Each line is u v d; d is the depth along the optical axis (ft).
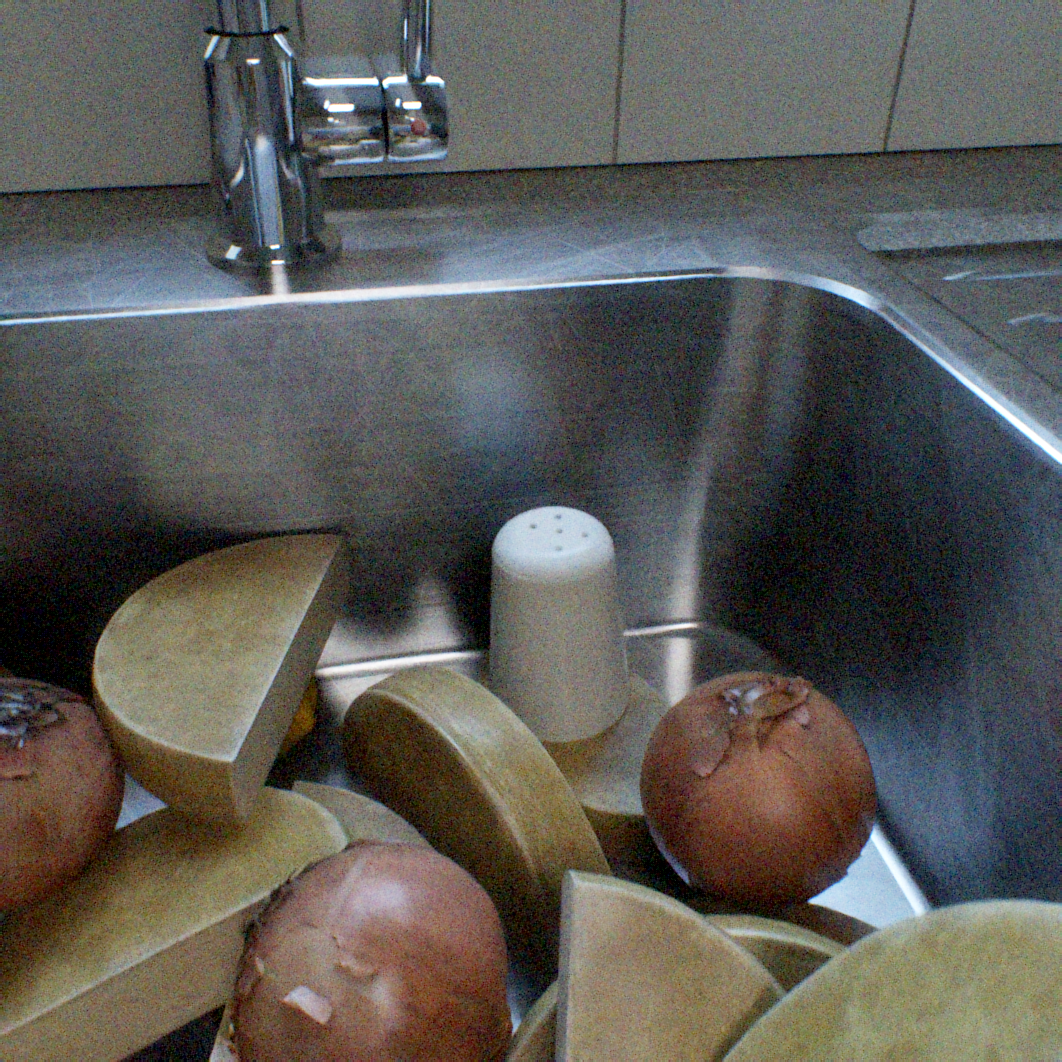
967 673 1.141
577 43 1.657
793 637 1.530
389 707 1.219
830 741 1.062
